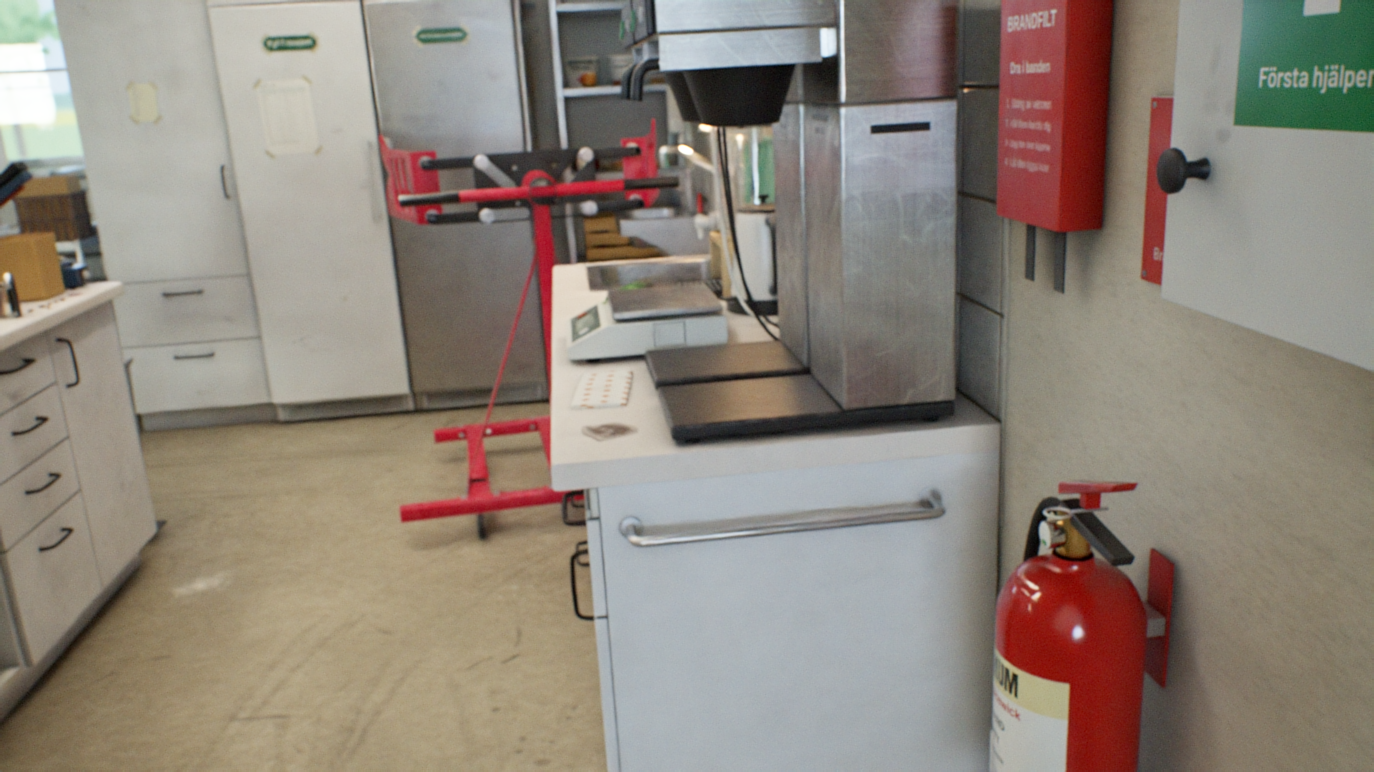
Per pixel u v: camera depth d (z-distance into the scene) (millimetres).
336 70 4465
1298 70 646
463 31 4482
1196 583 1051
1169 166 740
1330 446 846
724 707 1564
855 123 1391
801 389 1609
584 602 3021
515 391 4969
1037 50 1180
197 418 4900
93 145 4486
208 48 4441
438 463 4235
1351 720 848
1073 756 1066
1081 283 1236
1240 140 707
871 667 1575
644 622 1513
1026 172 1234
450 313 4782
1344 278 622
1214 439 1001
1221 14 716
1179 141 776
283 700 2609
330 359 4773
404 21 4446
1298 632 904
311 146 4530
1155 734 1154
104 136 4482
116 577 3272
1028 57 1204
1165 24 1024
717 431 1478
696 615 1520
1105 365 1196
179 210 4593
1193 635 1064
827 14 1351
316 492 3994
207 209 4605
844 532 1513
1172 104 1013
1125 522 1181
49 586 2729
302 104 4483
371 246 4666
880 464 1492
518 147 4630
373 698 2596
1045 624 1048
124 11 4369
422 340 4798
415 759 2347
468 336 4818
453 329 4802
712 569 1504
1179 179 734
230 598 3169
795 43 1361
